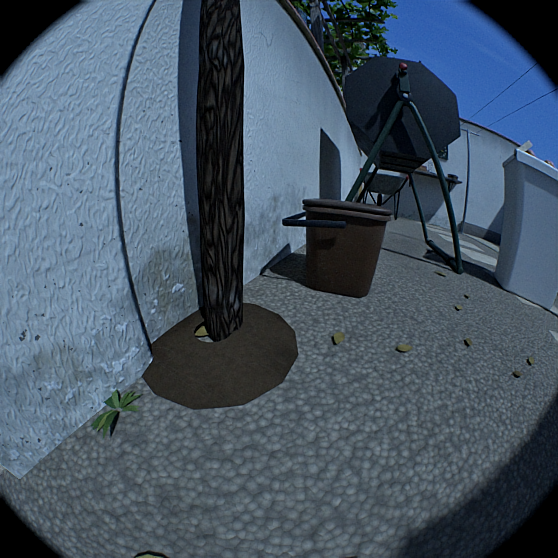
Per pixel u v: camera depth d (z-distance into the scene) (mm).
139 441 156
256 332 323
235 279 281
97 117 111
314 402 227
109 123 127
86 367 163
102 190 152
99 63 72
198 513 102
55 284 127
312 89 632
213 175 209
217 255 255
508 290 521
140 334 235
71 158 108
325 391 241
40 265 109
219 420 200
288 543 82
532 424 94
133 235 229
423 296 481
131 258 234
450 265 768
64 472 81
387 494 114
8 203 63
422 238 1352
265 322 352
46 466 71
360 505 110
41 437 87
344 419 203
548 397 108
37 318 110
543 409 98
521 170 325
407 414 196
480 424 148
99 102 103
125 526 64
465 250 1174
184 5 91
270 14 246
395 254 842
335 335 336
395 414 199
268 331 330
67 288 140
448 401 198
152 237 258
